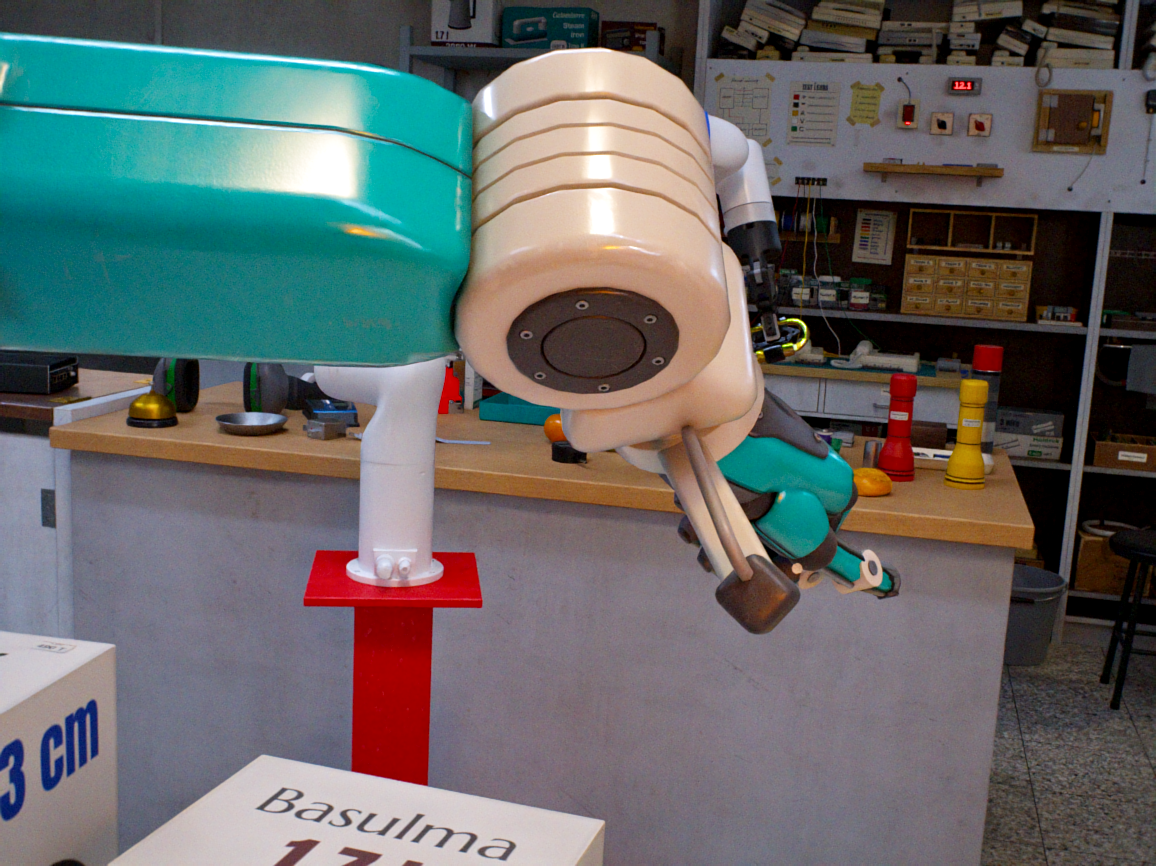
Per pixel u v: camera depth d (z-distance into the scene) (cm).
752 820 211.1
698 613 207.6
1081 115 388.1
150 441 222.2
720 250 27.6
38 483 238.4
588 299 26.3
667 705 211.3
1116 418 425.8
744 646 206.7
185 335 27.7
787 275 435.1
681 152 27.7
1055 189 396.7
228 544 225.3
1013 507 201.9
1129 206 392.6
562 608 212.8
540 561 212.4
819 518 36.8
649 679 211.3
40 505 239.0
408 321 27.6
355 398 170.7
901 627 200.3
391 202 25.9
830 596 202.1
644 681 211.6
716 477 31.5
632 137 27.1
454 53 411.0
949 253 429.6
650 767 213.8
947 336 434.1
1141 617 418.3
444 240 26.3
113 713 72.8
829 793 207.3
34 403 237.1
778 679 206.3
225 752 232.3
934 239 430.0
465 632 217.6
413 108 27.5
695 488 31.5
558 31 422.6
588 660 213.3
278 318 27.3
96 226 24.9
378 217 25.7
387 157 26.5
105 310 26.9
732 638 206.9
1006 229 424.3
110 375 273.9
